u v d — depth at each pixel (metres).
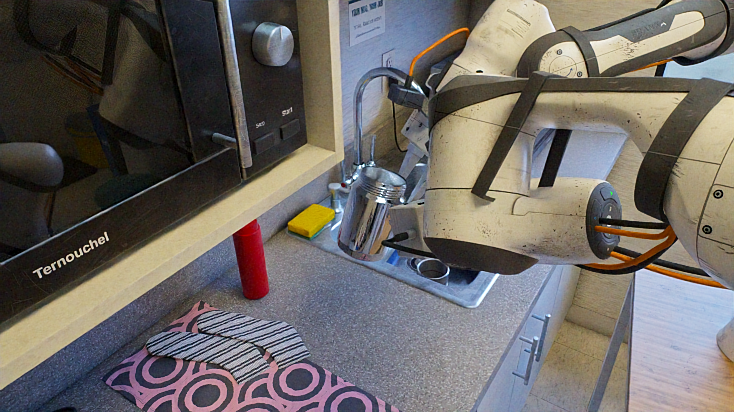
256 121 0.565
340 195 1.434
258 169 0.590
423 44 1.684
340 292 1.109
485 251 0.452
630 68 0.666
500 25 0.745
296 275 1.157
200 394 0.897
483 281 1.131
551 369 2.070
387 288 1.118
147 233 0.487
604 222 0.455
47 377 0.875
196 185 0.520
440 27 1.750
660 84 0.356
